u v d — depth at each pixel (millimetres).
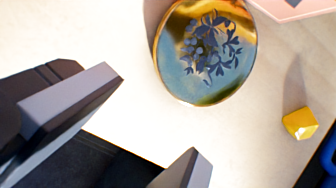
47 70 72
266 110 292
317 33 293
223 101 256
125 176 925
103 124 233
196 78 238
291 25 279
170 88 234
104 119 232
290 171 325
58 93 62
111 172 996
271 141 304
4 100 50
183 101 241
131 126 242
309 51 295
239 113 280
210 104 252
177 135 260
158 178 91
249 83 277
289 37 281
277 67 285
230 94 257
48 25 202
